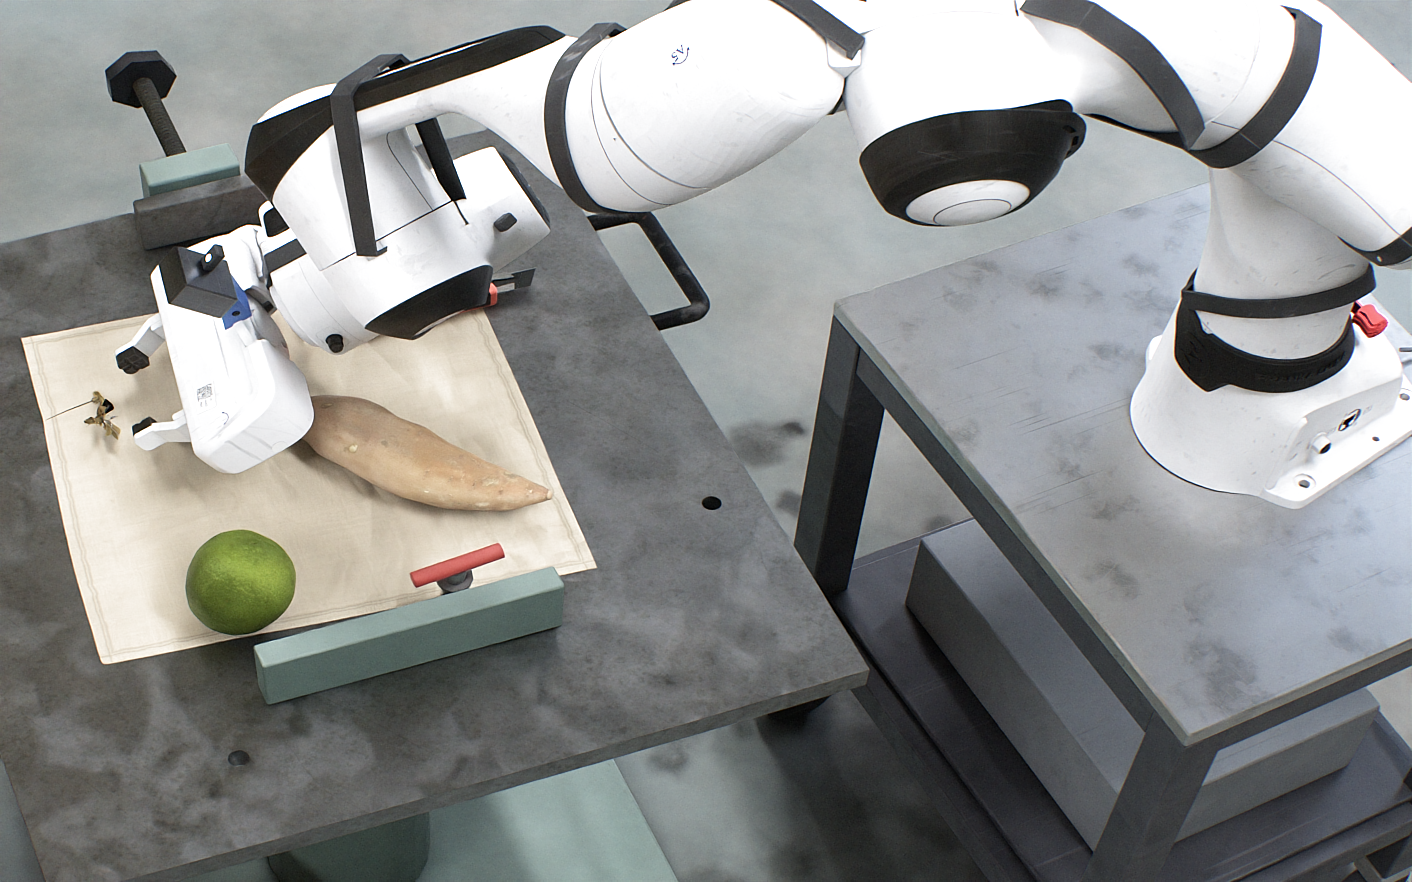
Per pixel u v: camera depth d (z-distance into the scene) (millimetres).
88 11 3084
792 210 2833
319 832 1637
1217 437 1777
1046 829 2048
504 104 1504
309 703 1695
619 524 1790
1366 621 1724
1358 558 1761
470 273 1643
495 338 1907
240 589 1679
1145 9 1366
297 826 1632
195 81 2993
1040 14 1383
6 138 2935
